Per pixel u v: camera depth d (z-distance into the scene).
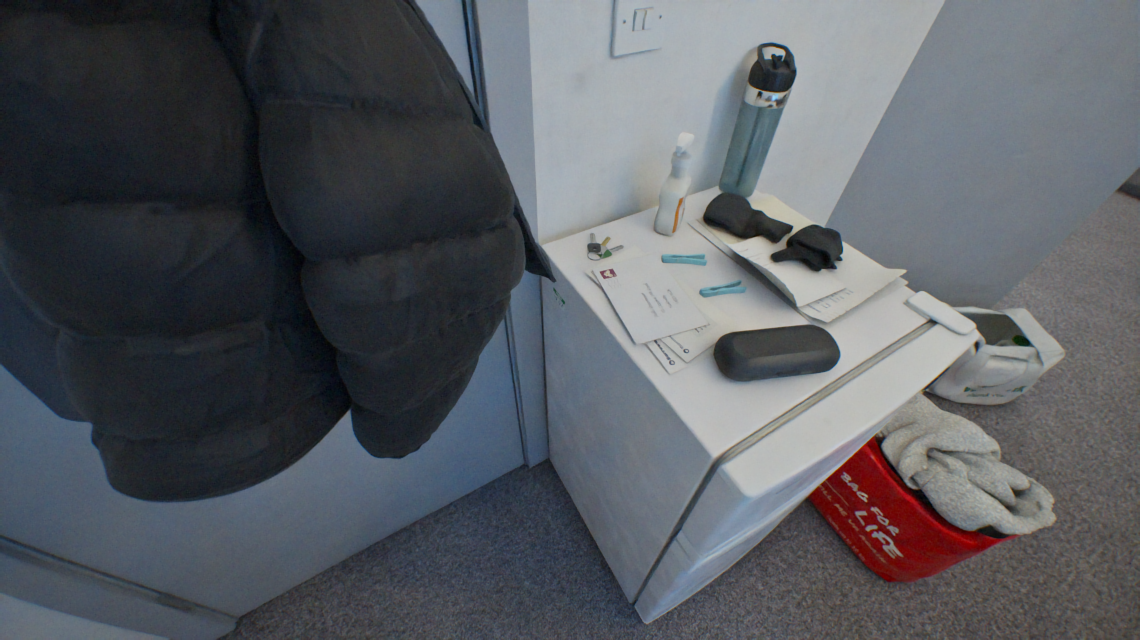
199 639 1.004
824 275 0.699
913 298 0.670
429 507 1.209
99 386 0.258
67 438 0.572
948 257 1.488
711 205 0.795
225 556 0.891
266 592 1.057
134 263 0.233
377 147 0.274
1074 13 0.983
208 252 0.255
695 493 0.581
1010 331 1.559
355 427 0.412
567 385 0.900
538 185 0.699
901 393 0.559
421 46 0.299
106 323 0.241
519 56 0.538
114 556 0.741
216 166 0.247
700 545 0.611
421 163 0.292
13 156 0.191
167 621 0.901
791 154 1.006
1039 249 1.447
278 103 0.257
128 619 0.835
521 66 0.547
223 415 0.300
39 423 0.543
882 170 1.272
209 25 0.260
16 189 0.202
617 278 0.691
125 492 0.301
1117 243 2.206
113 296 0.234
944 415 1.026
